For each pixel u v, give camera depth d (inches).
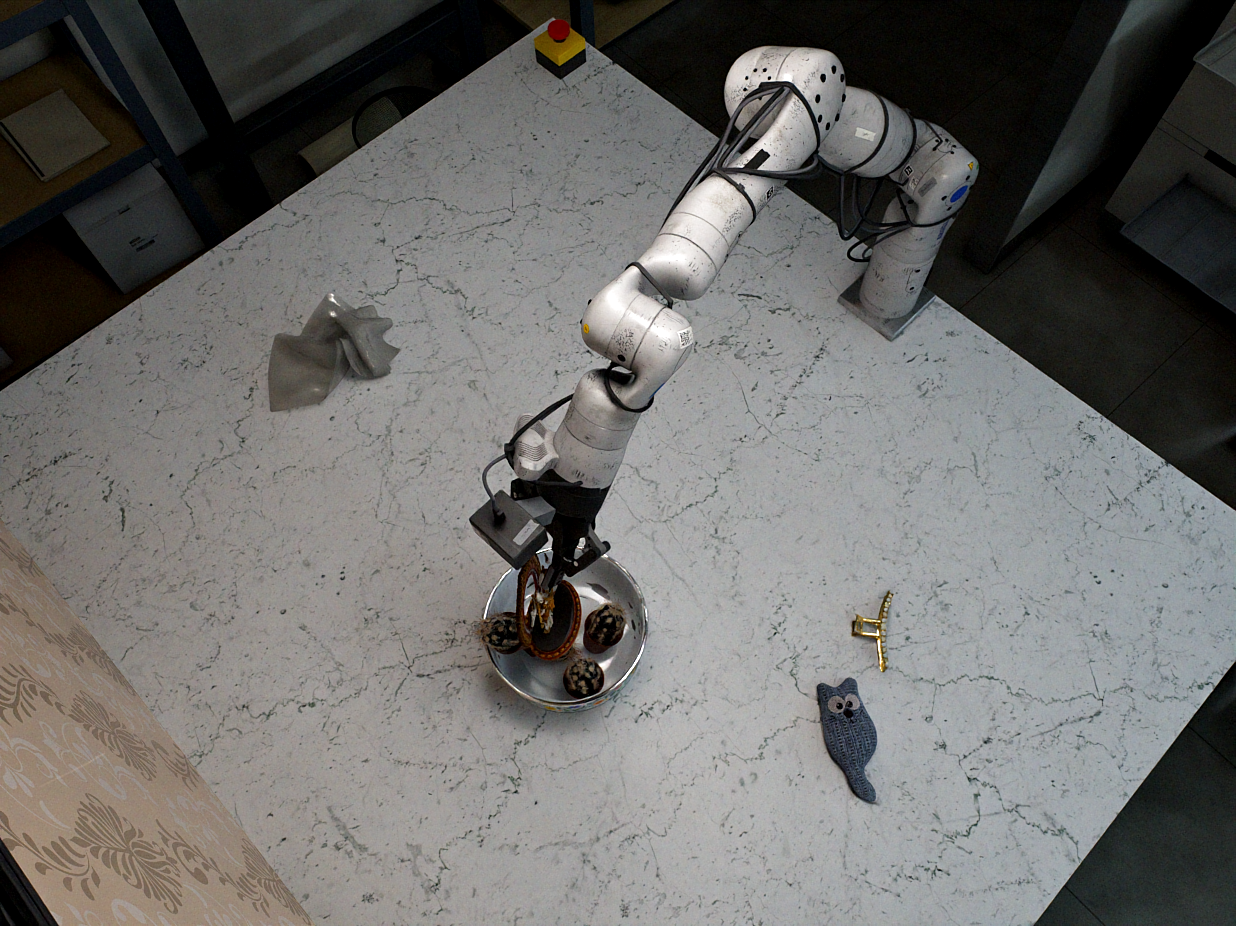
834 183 109.96
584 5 99.47
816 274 65.47
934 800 50.93
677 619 55.27
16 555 54.49
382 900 49.16
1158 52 90.89
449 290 65.23
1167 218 90.20
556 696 53.40
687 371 62.31
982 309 102.42
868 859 49.74
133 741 45.84
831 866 49.61
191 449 60.28
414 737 52.60
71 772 35.71
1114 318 101.74
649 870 49.62
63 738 37.80
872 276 60.91
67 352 63.42
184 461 59.92
